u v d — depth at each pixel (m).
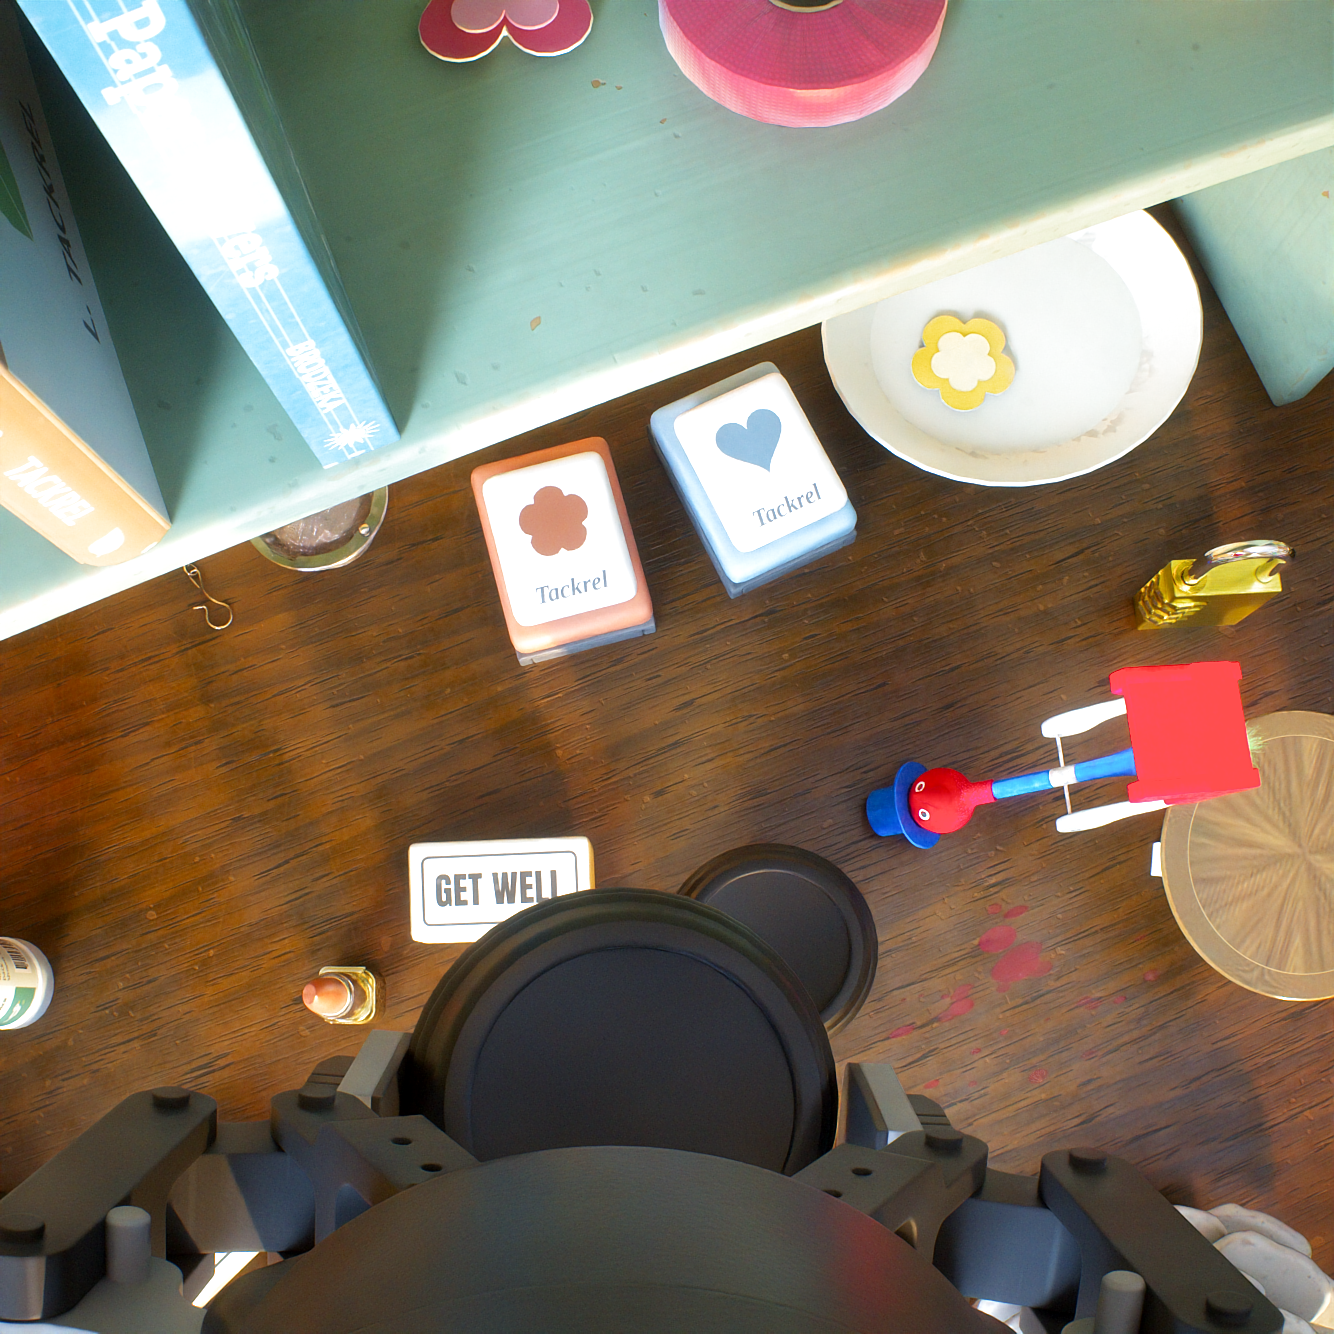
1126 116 0.372
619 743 0.623
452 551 0.638
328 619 0.634
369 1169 0.181
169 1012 0.605
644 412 0.648
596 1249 0.113
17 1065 0.602
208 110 0.217
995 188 0.368
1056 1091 0.594
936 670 0.626
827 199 0.368
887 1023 0.600
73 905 0.613
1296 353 0.607
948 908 0.608
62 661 0.632
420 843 0.589
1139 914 0.606
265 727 0.626
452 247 0.367
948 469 0.620
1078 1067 0.596
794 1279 0.113
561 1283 0.107
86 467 0.307
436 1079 0.236
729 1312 0.104
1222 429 0.643
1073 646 0.627
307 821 0.619
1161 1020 0.598
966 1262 0.210
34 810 0.621
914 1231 0.191
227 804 0.620
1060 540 0.635
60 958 0.610
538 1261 0.111
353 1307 0.112
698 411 0.594
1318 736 0.554
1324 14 0.377
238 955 0.609
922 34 0.357
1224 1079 0.593
